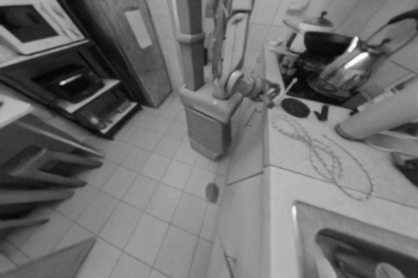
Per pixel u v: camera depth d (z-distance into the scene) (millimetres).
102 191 964
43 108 909
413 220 203
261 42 1019
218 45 498
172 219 864
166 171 1093
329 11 742
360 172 260
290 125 349
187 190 997
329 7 728
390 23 311
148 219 857
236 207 476
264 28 930
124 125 1437
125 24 870
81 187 974
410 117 216
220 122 662
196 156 1201
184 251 755
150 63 1247
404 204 220
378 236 186
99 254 726
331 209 212
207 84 659
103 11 714
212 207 923
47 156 722
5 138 771
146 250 750
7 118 517
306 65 616
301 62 673
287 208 213
